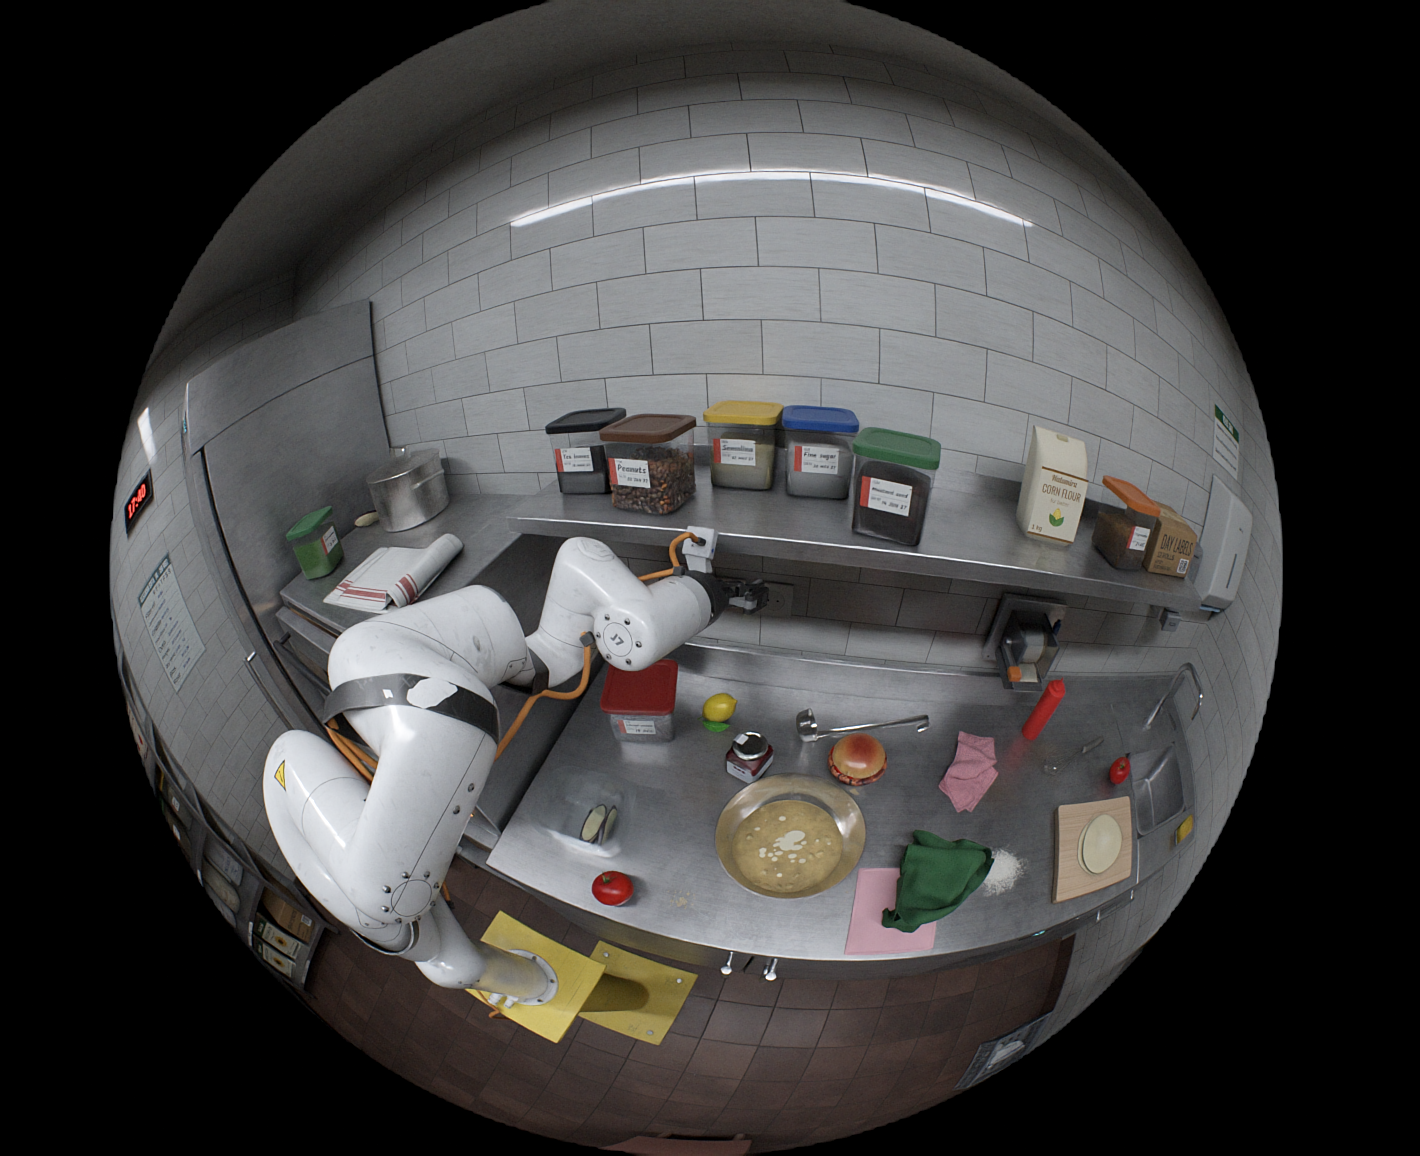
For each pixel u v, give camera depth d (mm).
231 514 509
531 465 947
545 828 737
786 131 425
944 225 453
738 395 746
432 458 856
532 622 847
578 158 526
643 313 703
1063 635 768
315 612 596
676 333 711
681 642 474
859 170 442
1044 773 685
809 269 586
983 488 672
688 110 427
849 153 424
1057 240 353
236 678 859
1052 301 441
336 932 723
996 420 615
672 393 777
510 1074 406
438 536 811
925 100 261
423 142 440
